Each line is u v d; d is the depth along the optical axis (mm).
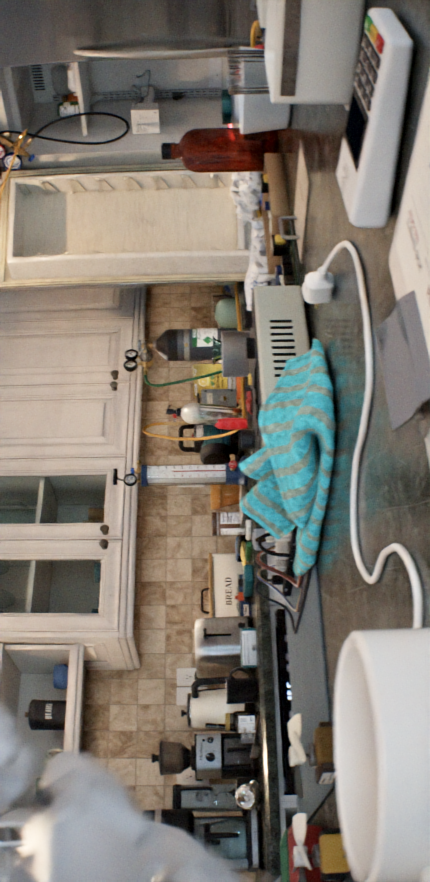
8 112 3084
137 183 3122
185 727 2819
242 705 2542
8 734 95
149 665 2960
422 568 521
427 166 458
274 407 963
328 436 861
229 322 3364
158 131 3267
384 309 619
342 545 842
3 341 3469
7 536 2908
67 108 3229
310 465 909
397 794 193
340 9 614
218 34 2708
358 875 223
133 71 3343
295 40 638
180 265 3070
